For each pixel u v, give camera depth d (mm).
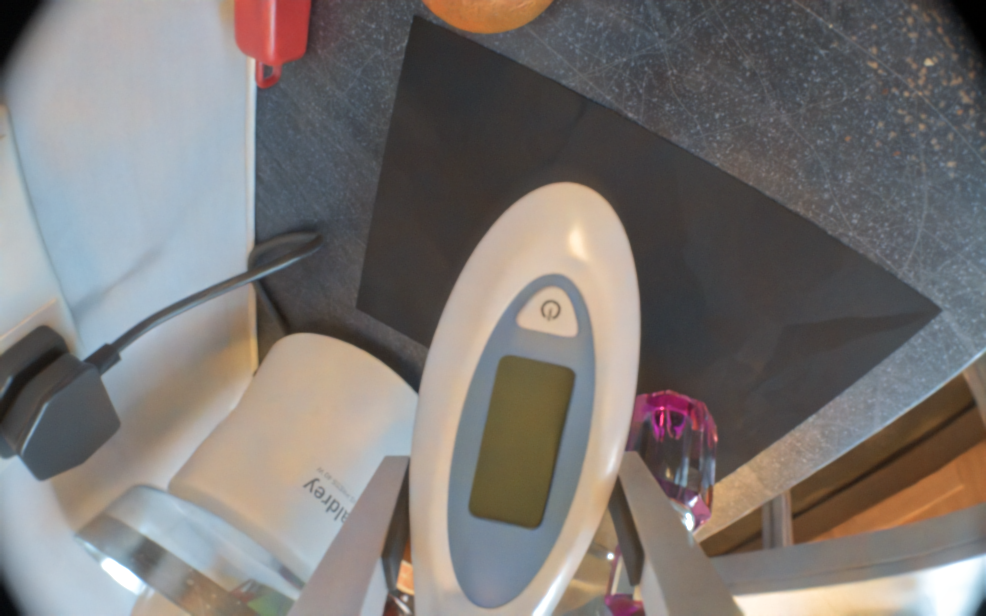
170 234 226
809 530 1442
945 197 148
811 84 146
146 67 166
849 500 1347
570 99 178
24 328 158
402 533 99
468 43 178
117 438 258
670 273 205
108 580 309
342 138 225
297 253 232
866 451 1278
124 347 196
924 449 1171
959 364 179
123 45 152
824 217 169
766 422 233
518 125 191
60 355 165
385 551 90
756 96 155
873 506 1247
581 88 175
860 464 1312
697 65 156
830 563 432
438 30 179
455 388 89
